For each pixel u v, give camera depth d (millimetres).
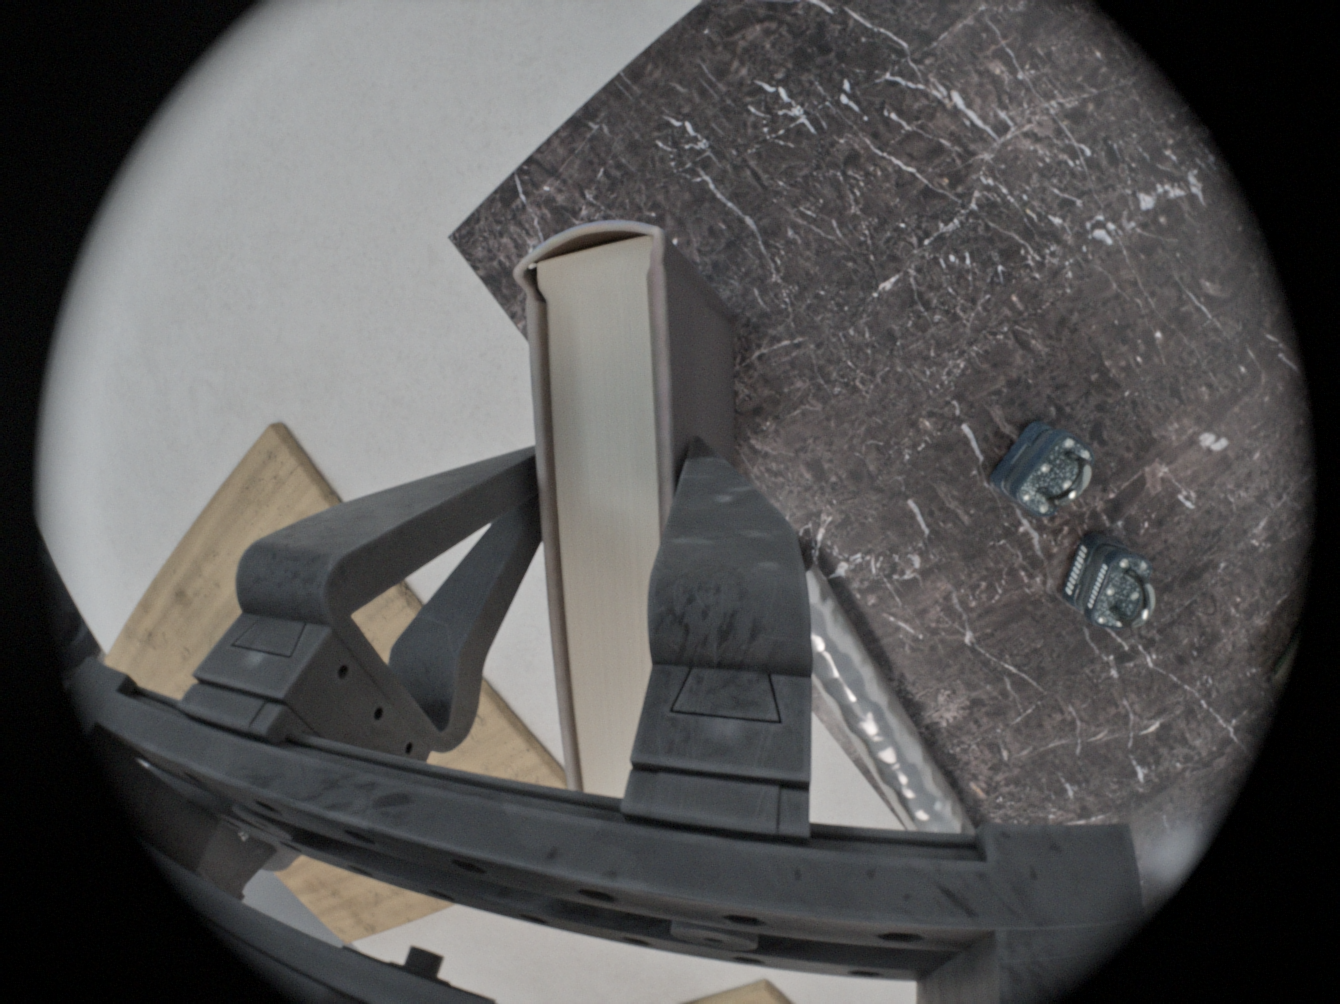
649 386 116
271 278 356
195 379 387
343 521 90
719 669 65
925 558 328
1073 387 291
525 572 128
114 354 397
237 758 63
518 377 344
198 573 417
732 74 282
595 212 311
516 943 477
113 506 436
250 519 393
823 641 309
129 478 424
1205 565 300
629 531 125
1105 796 345
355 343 357
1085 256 274
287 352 367
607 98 295
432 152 319
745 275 307
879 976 63
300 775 61
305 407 375
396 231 334
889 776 325
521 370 343
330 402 371
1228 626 305
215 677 71
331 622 77
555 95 300
